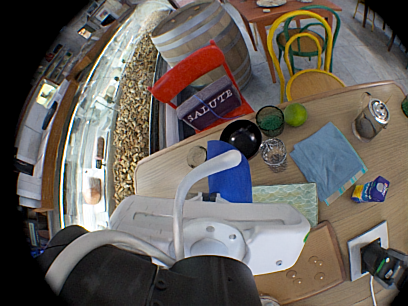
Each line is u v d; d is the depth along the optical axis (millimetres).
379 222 292
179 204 94
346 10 1063
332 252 331
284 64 1328
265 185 436
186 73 712
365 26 928
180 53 838
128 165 939
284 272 371
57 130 521
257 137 464
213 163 65
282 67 1330
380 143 330
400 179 277
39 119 462
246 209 163
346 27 1071
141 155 944
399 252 140
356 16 985
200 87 1227
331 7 452
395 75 773
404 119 282
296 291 339
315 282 325
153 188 625
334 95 417
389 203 287
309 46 782
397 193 277
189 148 588
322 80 719
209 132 568
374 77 914
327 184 382
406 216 239
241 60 1055
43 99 1219
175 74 692
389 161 308
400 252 140
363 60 973
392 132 309
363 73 974
